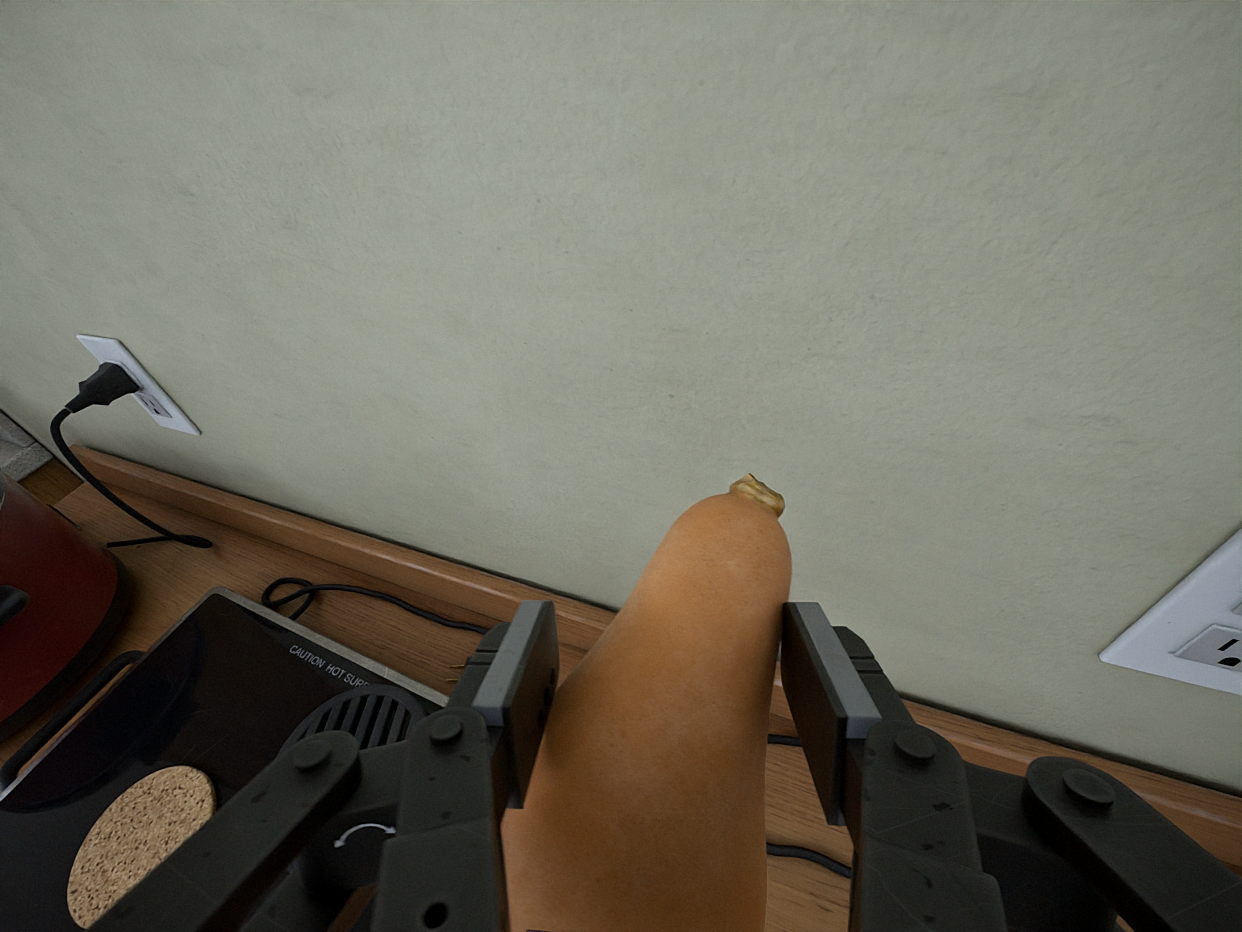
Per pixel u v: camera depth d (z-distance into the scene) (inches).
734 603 4.32
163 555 25.18
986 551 9.58
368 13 7.20
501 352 10.93
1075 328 6.53
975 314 6.88
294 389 15.48
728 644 4.19
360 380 13.75
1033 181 5.70
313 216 10.30
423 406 13.45
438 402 13.07
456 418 13.25
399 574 20.60
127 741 16.80
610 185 7.59
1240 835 11.05
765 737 4.25
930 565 10.38
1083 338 6.57
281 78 8.43
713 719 3.96
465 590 18.94
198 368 17.04
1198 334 6.05
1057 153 5.46
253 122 9.27
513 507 15.27
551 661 4.63
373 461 16.73
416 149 8.40
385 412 14.38
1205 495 7.30
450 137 8.03
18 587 18.07
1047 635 10.46
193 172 10.75
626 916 3.30
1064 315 6.48
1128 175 5.35
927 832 2.37
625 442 11.38
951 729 13.04
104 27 9.05
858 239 6.81
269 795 2.76
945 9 5.05
